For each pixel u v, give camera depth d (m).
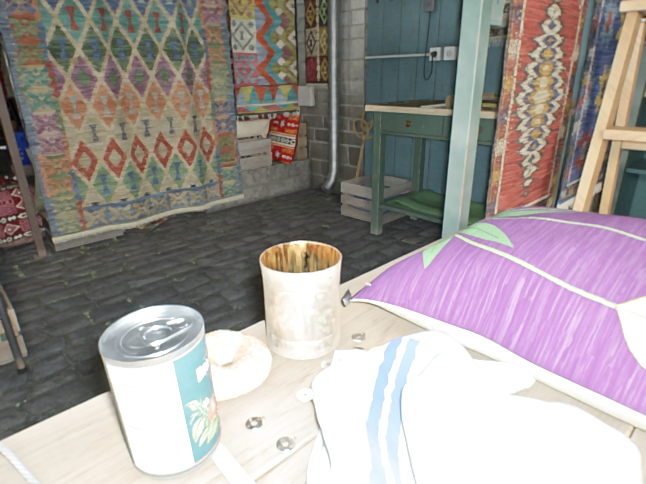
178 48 2.692
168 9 2.606
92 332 1.750
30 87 2.264
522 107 1.037
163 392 0.270
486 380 0.341
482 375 0.345
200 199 3.072
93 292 2.078
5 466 0.312
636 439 0.322
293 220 3.050
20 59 2.204
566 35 1.104
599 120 1.023
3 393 1.426
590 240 0.420
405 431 0.286
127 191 2.705
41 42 2.247
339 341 0.448
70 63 2.365
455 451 0.268
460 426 0.269
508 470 0.261
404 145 3.020
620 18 1.344
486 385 0.335
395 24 2.818
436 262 0.453
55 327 1.793
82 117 2.473
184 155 2.928
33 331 1.776
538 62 1.033
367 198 2.970
